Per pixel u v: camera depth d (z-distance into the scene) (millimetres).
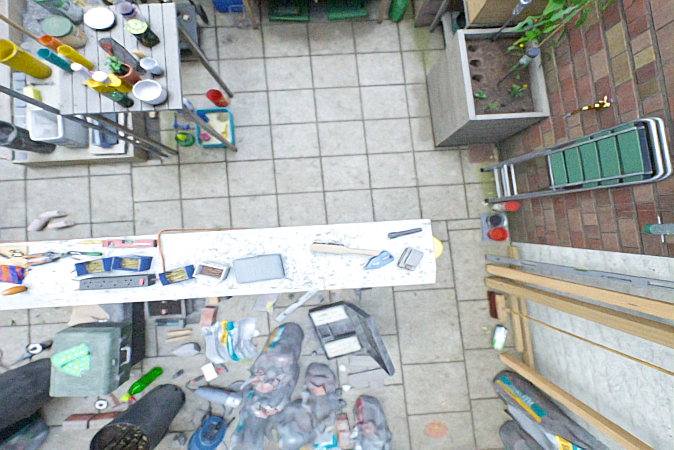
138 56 1059
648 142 972
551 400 1568
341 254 816
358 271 813
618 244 1112
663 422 1016
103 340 1363
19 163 1668
